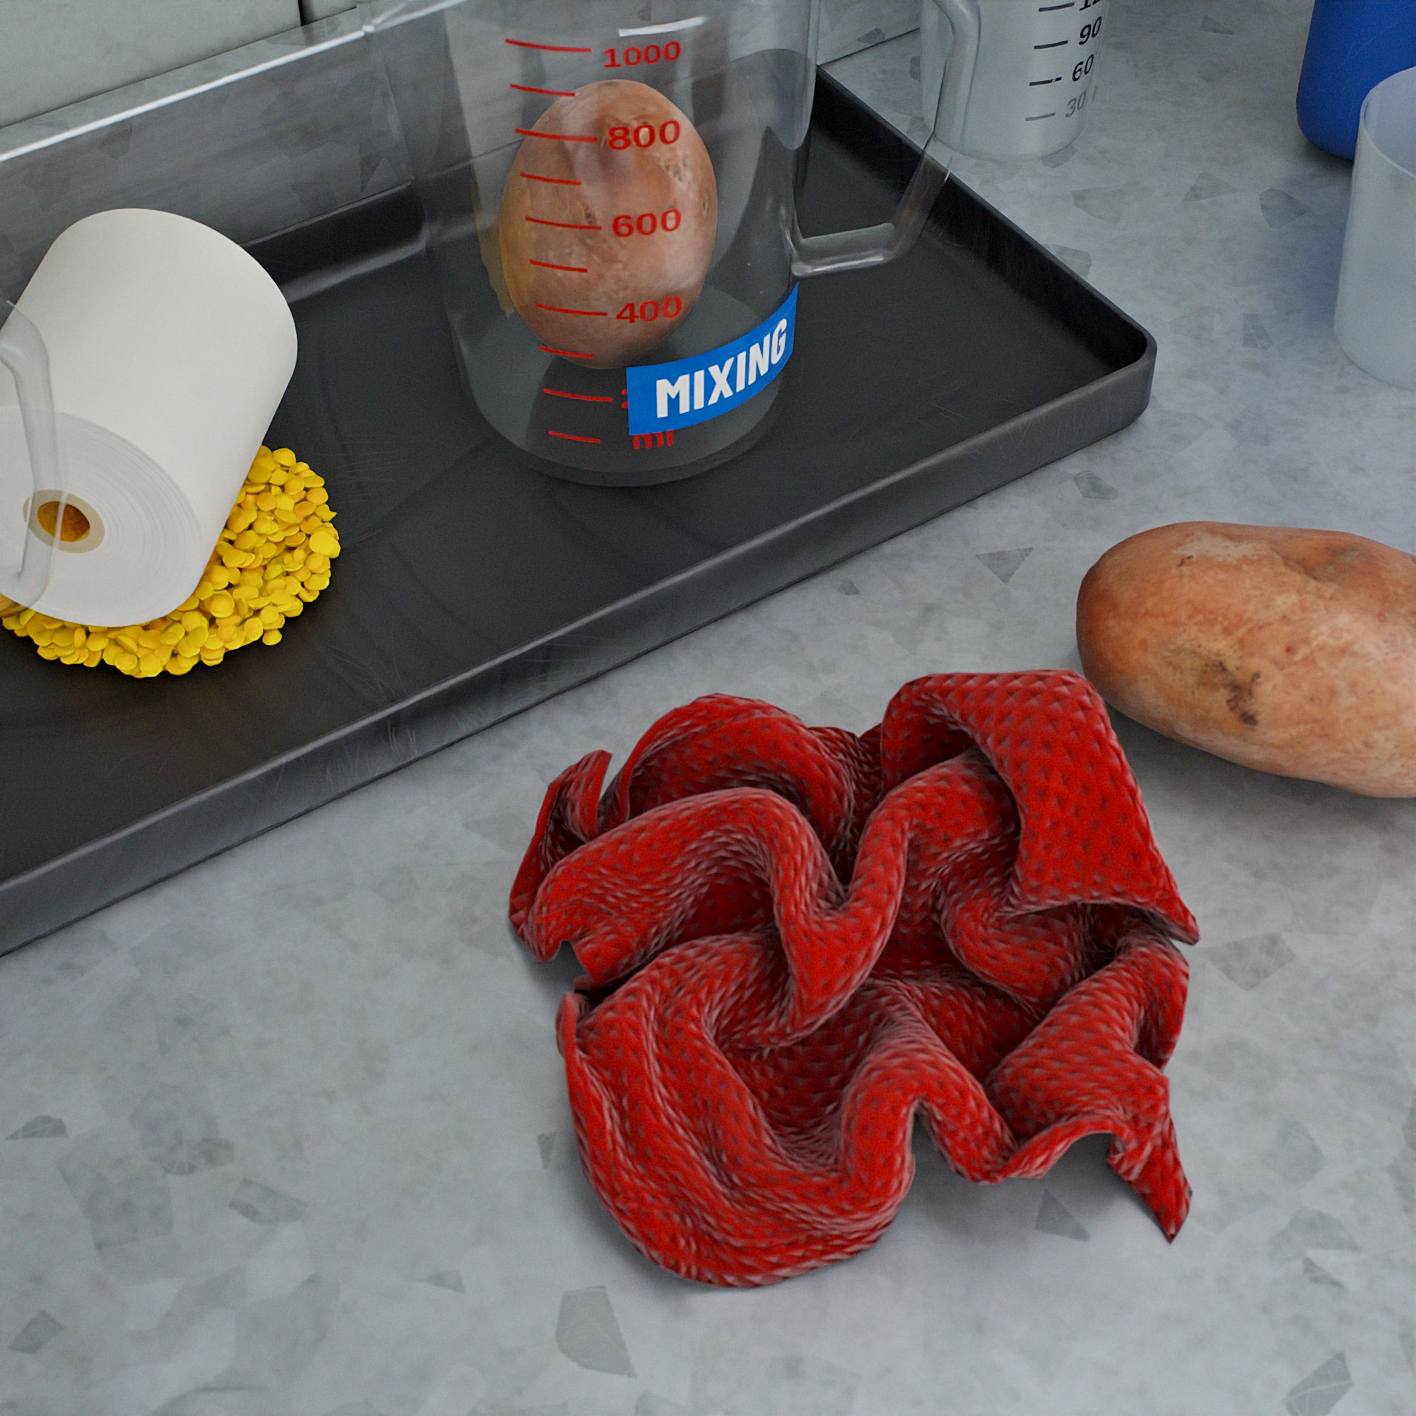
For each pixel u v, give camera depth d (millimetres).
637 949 530
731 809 520
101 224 599
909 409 677
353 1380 482
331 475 662
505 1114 524
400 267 725
